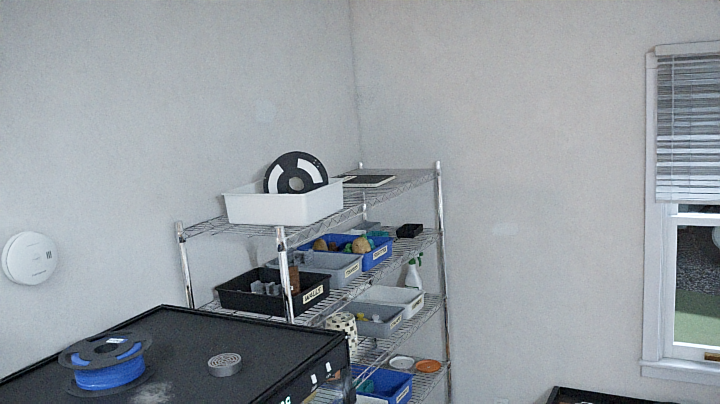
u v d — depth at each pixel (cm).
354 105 288.7
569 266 259.1
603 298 255.0
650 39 225.7
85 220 165.1
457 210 278.3
